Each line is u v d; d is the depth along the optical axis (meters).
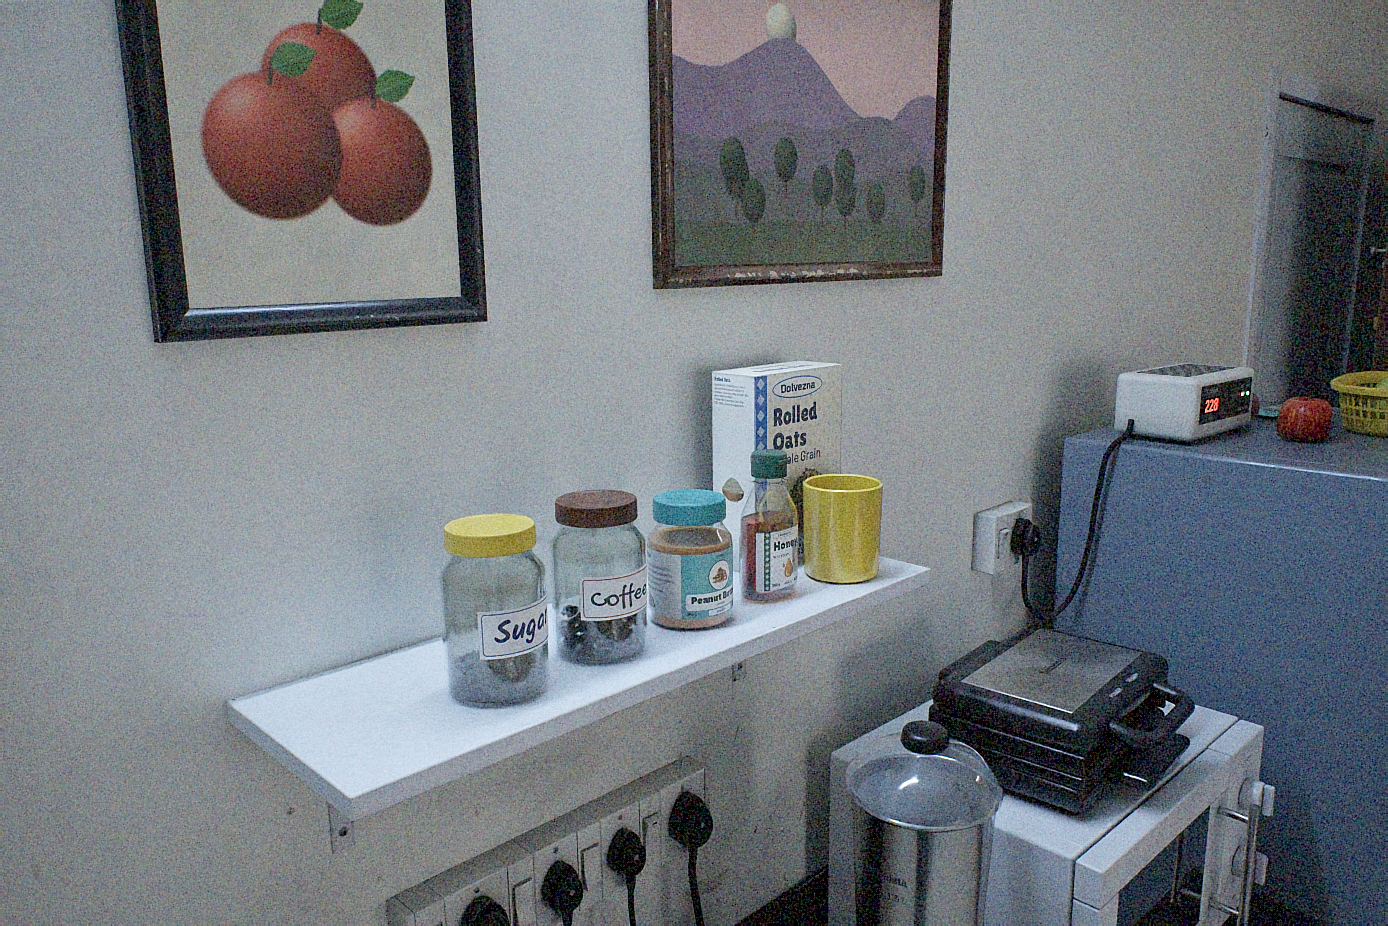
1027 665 1.232
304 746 0.697
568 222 0.933
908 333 1.334
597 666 0.826
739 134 1.059
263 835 0.808
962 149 1.364
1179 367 1.606
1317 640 1.359
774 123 1.093
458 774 0.686
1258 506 1.386
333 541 0.816
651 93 0.976
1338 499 1.317
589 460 0.988
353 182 0.780
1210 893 1.261
